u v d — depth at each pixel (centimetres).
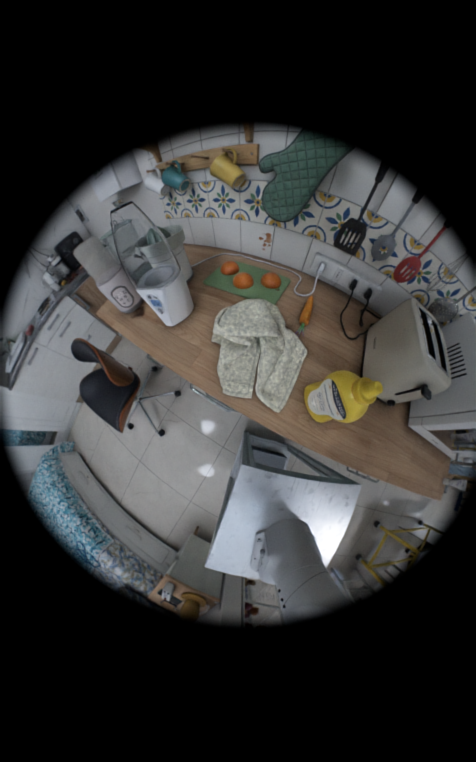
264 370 31.9
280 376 33.4
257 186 24.4
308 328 38.8
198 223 44.0
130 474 92.7
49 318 52.7
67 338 74.4
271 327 32.1
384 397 28.9
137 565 38.1
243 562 21.6
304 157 11.1
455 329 17.8
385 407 31.4
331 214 24.1
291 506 27.6
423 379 17.1
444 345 17.0
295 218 30.3
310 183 16.5
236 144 12.6
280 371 33.4
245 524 26.1
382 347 27.6
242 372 33.7
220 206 34.3
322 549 22.1
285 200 23.1
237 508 27.6
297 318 39.9
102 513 58.8
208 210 36.9
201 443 105.1
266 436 107.4
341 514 25.7
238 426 109.8
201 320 39.4
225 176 19.4
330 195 19.4
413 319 19.1
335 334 38.4
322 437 29.6
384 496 83.2
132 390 69.1
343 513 25.8
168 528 78.5
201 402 115.5
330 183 16.4
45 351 57.6
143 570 36.9
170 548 67.5
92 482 76.5
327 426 30.4
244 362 34.2
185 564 42.4
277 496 28.6
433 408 21.3
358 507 83.0
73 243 47.5
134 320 40.3
